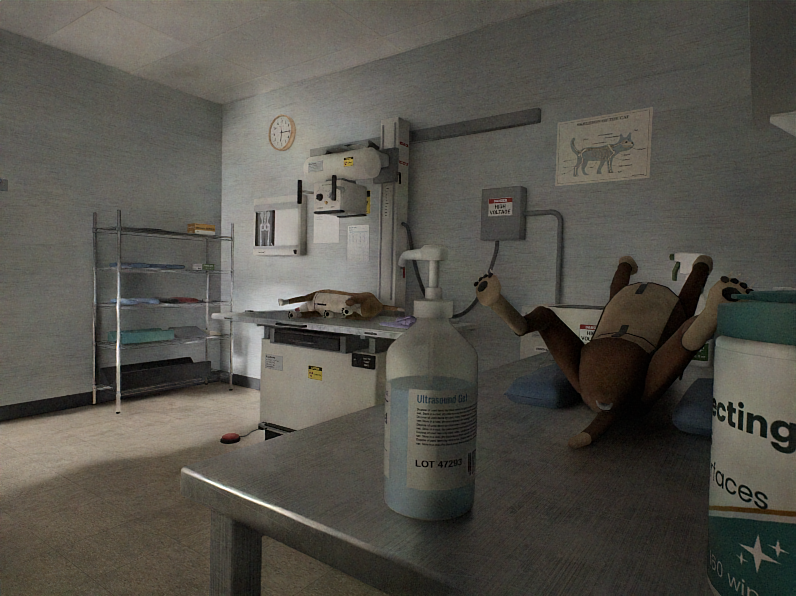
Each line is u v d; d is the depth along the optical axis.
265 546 1.955
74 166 3.812
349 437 0.611
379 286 3.421
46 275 3.691
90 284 3.932
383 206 3.400
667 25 2.625
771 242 2.388
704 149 2.537
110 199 4.027
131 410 3.816
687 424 0.648
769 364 0.279
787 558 0.273
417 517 0.412
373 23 3.202
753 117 1.044
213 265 4.461
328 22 3.204
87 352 3.935
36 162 3.617
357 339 2.711
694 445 0.615
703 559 0.363
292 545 0.414
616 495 0.465
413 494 0.406
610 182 2.794
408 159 3.429
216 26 3.298
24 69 3.544
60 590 1.677
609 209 2.799
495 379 0.984
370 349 2.629
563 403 0.761
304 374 2.904
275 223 4.294
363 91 3.805
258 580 0.523
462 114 3.320
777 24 0.674
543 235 3.017
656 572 0.345
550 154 2.985
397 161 3.292
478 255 3.268
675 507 0.444
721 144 2.496
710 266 0.981
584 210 2.876
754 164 2.421
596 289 2.845
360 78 3.820
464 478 0.412
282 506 0.426
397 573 0.352
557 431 0.656
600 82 2.818
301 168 4.206
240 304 4.706
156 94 4.298
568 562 0.353
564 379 0.812
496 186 3.188
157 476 2.601
